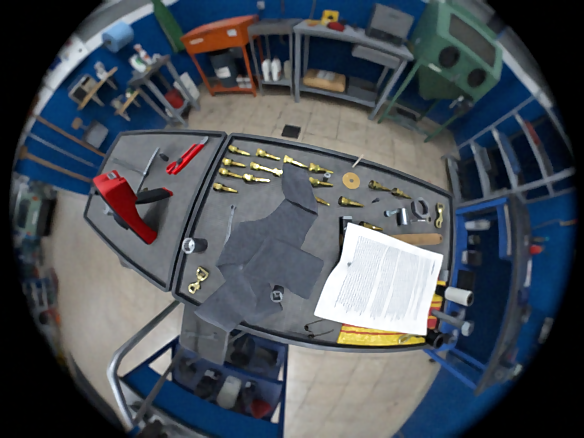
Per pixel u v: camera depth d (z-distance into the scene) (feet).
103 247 3.645
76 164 1.670
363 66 3.967
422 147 4.673
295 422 2.180
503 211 1.724
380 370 2.754
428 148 4.677
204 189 0.877
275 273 0.744
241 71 5.259
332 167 0.956
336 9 2.163
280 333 0.696
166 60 2.593
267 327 0.712
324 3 2.039
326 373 2.838
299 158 0.973
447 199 0.902
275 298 0.670
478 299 2.379
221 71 4.180
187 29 2.797
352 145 4.585
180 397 0.741
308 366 2.922
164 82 3.492
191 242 0.750
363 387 2.599
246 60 3.577
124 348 0.379
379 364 2.825
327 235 0.845
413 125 4.274
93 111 1.648
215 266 0.749
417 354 2.787
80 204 4.192
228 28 2.364
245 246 0.810
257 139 0.983
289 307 0.744
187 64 4.116
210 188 0.920
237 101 5.228
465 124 3.825
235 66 4.270
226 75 4.409
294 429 2.039
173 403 0.604
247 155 0.965
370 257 0.788
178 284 0.745
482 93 1.668
